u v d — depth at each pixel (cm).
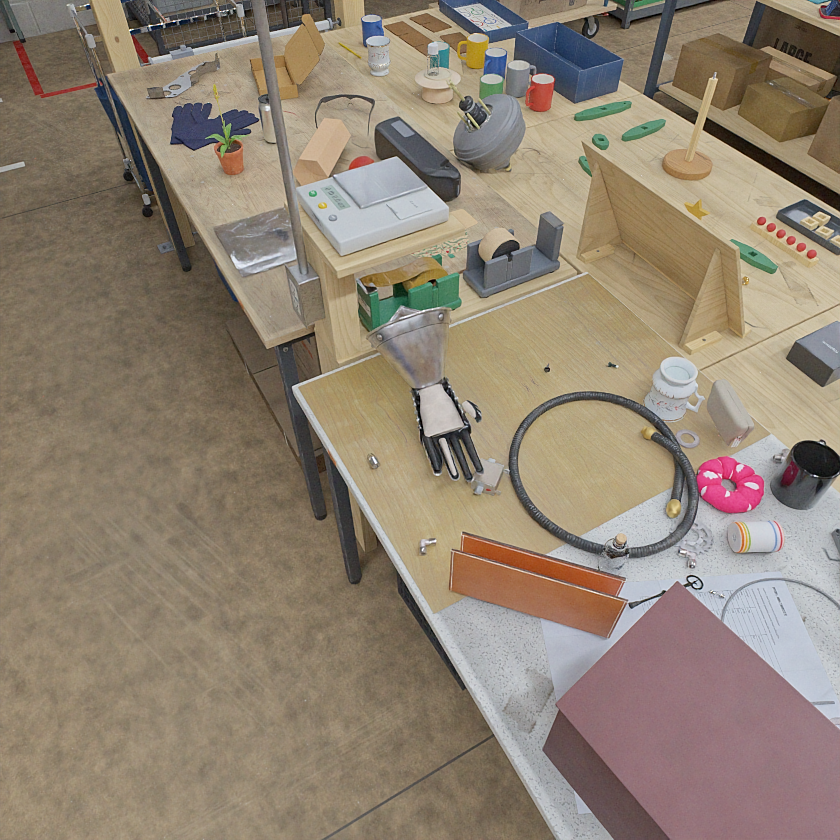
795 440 135.2
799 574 112.3
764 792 67.8
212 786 165.4
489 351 146.1
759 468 126.0
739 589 110.2
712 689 72.6
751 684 71.3
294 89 219.6
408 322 124.1
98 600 196.5
